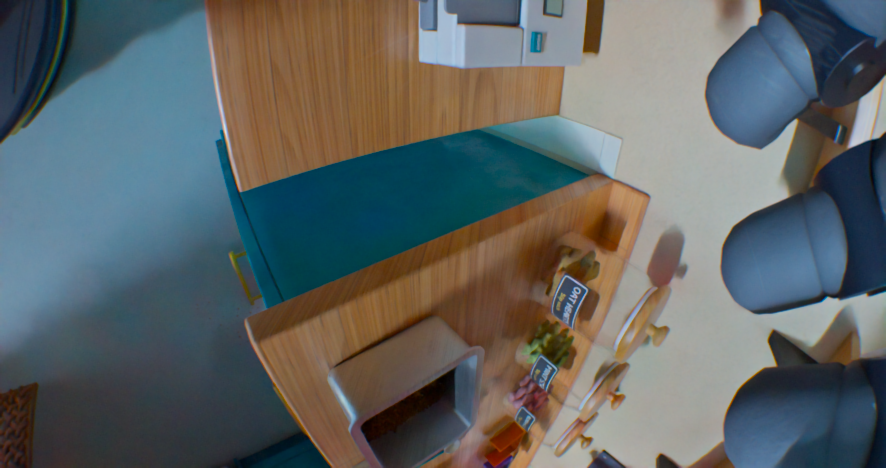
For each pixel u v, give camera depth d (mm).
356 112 377
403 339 374
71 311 713
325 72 331
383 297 345
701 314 495
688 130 425
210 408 1278
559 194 505
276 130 329
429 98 427
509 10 341
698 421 539
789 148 304
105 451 928
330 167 607
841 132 159
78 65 486
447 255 381
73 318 724
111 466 966
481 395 636
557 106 590
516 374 697
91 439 862
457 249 389
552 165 629
